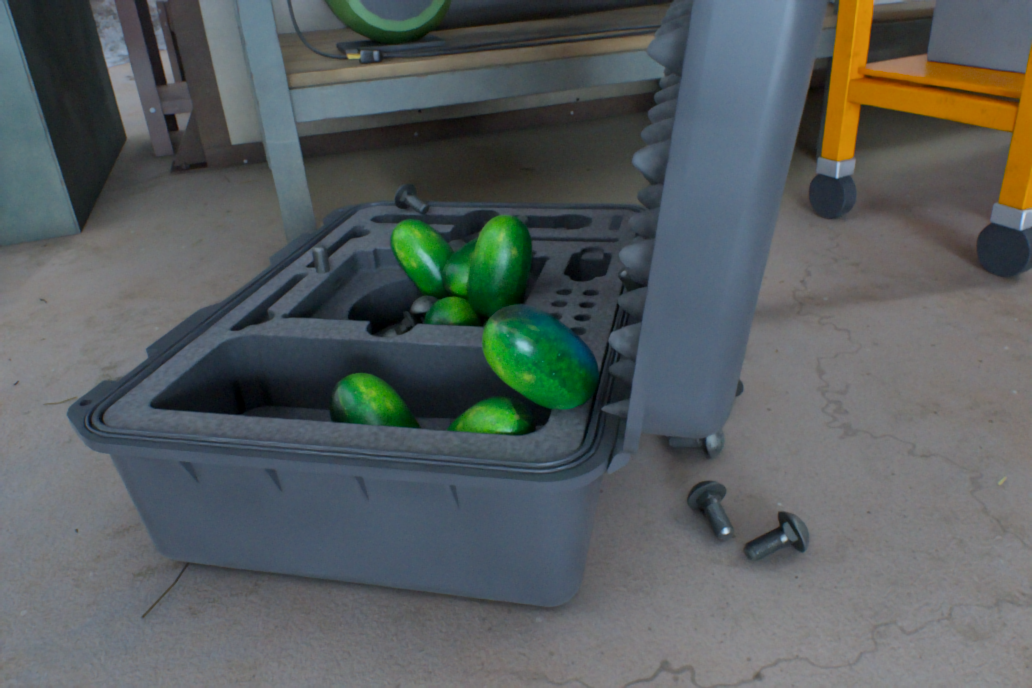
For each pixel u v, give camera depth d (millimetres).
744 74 322
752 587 532
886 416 704
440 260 729
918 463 642
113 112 1863
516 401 499
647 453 672
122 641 520
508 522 473
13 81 1185
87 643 519
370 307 754
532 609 525
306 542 524
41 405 806
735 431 695
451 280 688
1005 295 908
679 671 476
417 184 1470
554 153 1622
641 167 360
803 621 504
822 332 852
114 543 609
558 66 1162
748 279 367
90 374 860
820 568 545
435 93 1116
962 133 1572
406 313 736
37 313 1020
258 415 645
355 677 485
